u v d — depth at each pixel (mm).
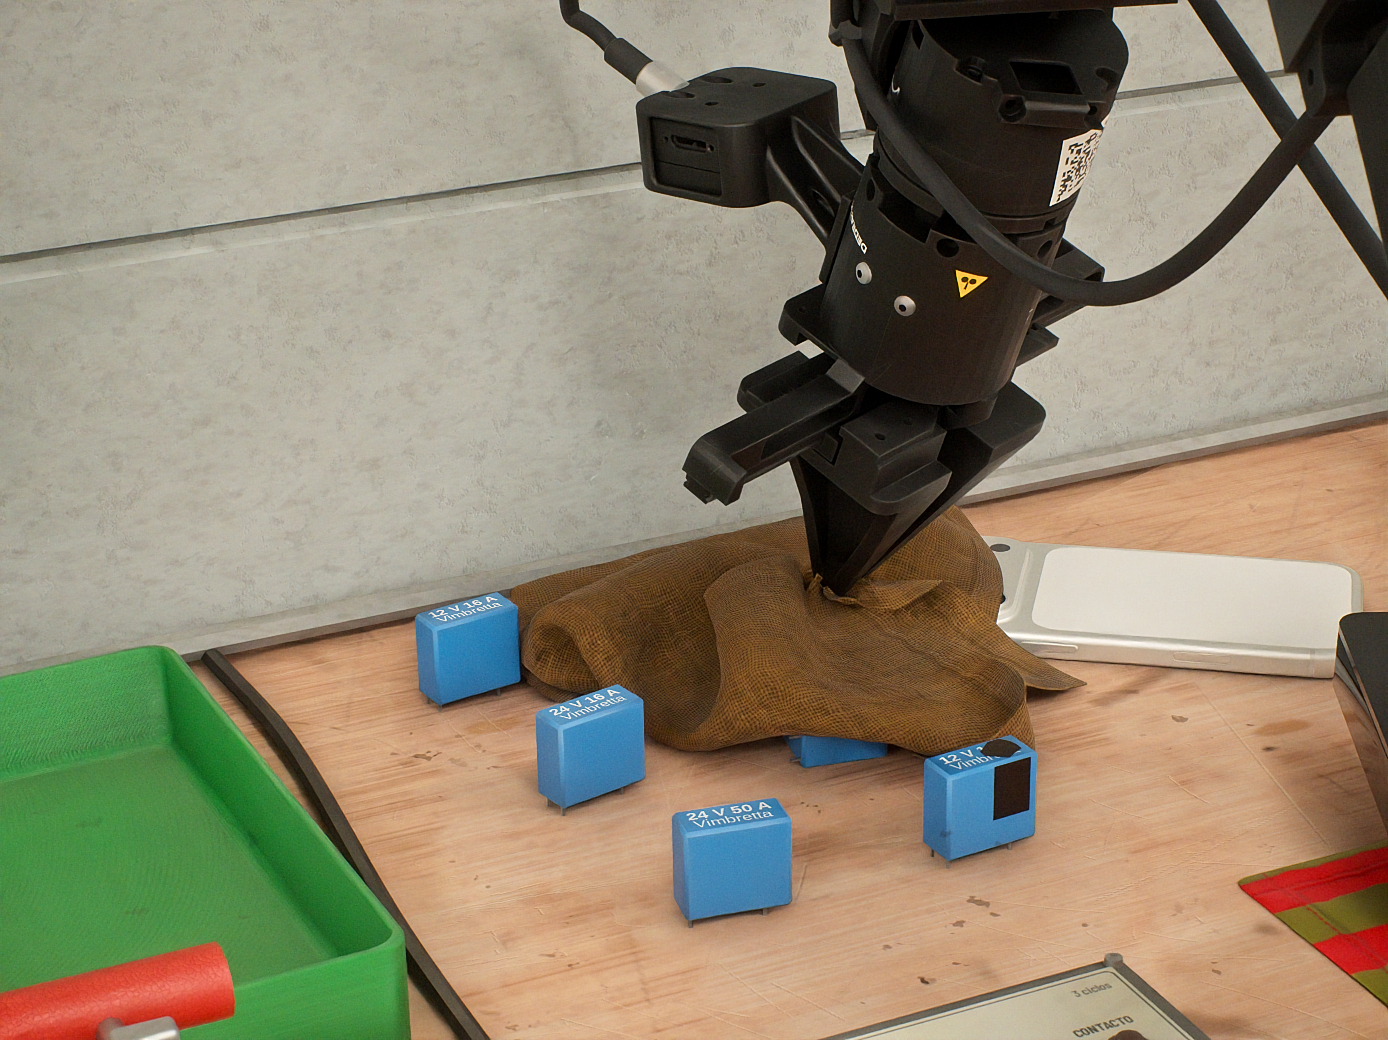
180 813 820
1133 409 1051
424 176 903
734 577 876
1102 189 1012
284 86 874
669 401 969
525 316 935
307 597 937
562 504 965
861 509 864
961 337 798
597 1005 734
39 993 551
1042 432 1038
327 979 689
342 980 691
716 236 954
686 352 965
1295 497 1025
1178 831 810
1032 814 798
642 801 830
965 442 849
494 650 884
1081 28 772
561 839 811
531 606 924
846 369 816
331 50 876
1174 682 894
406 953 748
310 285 900
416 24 884
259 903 775
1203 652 897
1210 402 1065
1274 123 663
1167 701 882
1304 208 1052
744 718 836
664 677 876
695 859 756
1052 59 757
